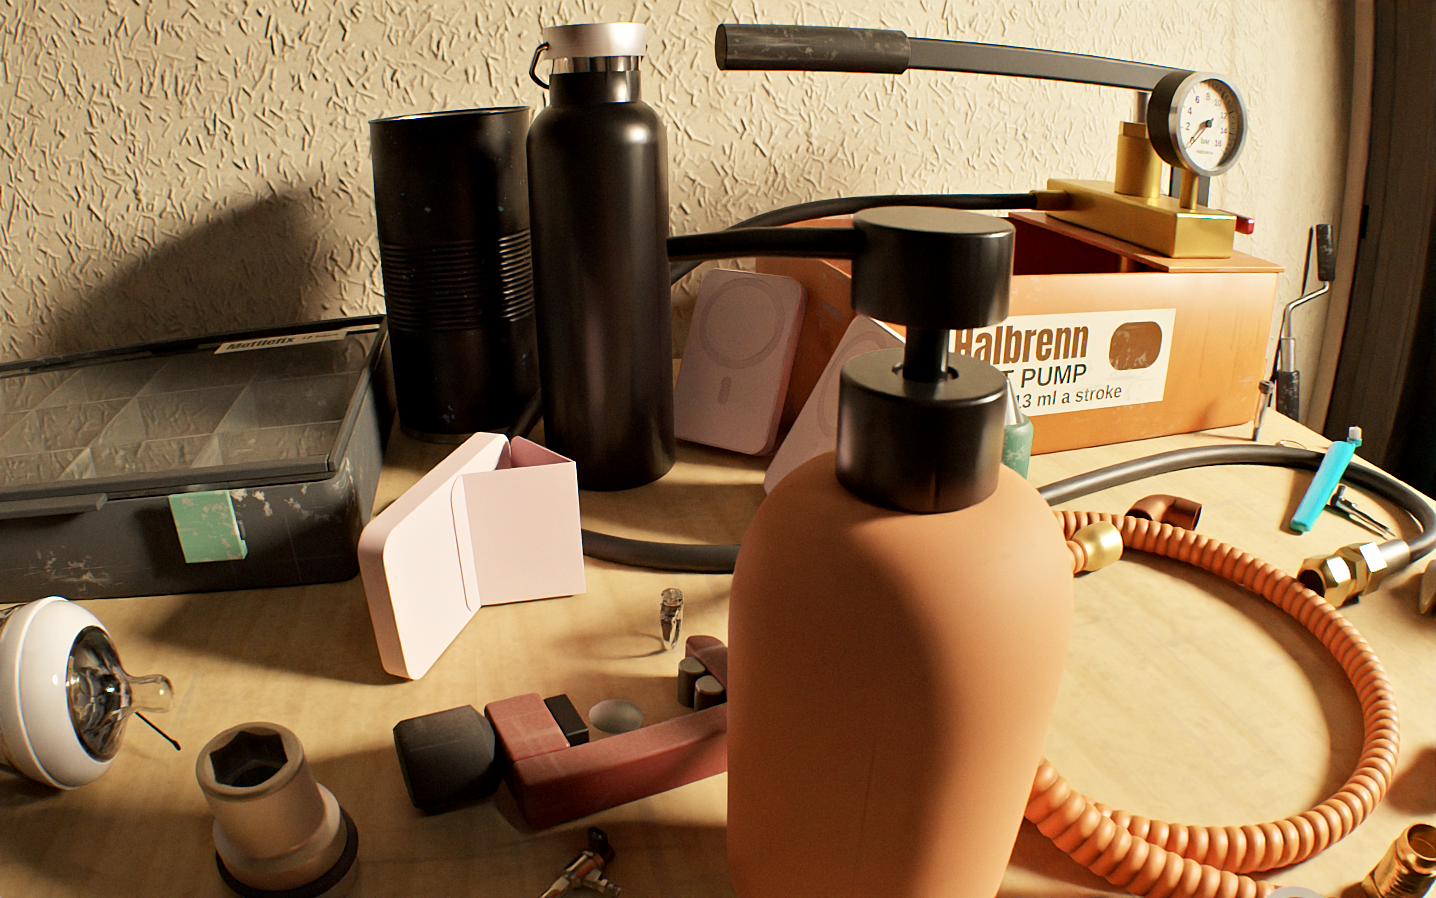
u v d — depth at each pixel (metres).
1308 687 0.296
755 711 0.177
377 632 0.313
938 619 0.152
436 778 0.249
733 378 0.522
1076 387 0.501
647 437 0.477
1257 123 0.776
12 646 0.222
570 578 0.379
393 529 0.304
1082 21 0.696
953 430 0.157
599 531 0.441
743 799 0.192
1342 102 0.960
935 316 0.151
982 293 0.150
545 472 0.359
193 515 0.352
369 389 0.483
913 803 0.164
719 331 0.531
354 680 0.325
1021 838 0.247
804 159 0.690
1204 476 0.483
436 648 0.338
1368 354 1.704
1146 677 0.317
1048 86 0.712
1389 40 1.461
